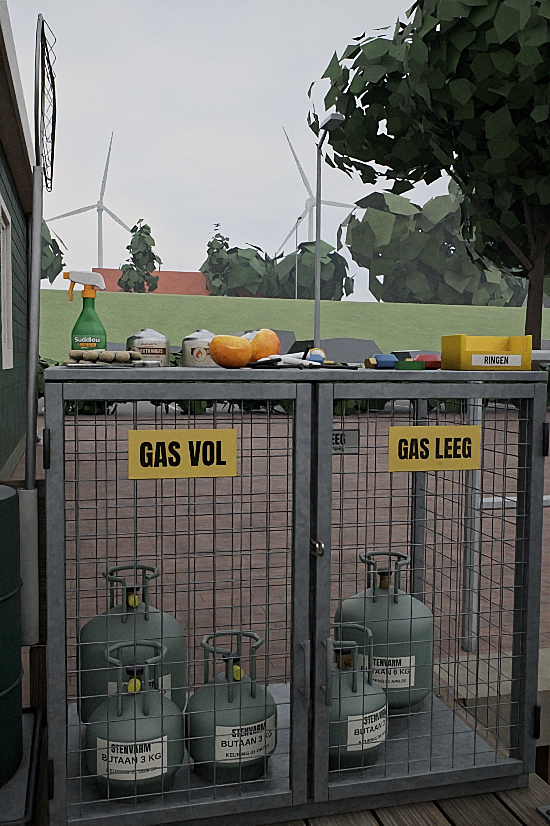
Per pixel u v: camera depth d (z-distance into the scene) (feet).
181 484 20.509
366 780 5.232
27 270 29.089
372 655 5.670
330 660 4.940
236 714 5.326
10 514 5.179
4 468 19.414
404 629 6.282
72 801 5.161
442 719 6.391
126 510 16.900
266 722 5.391
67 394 4.578
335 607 10.342
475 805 5.391
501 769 5.465
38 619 6.407
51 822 4.718
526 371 5.318
